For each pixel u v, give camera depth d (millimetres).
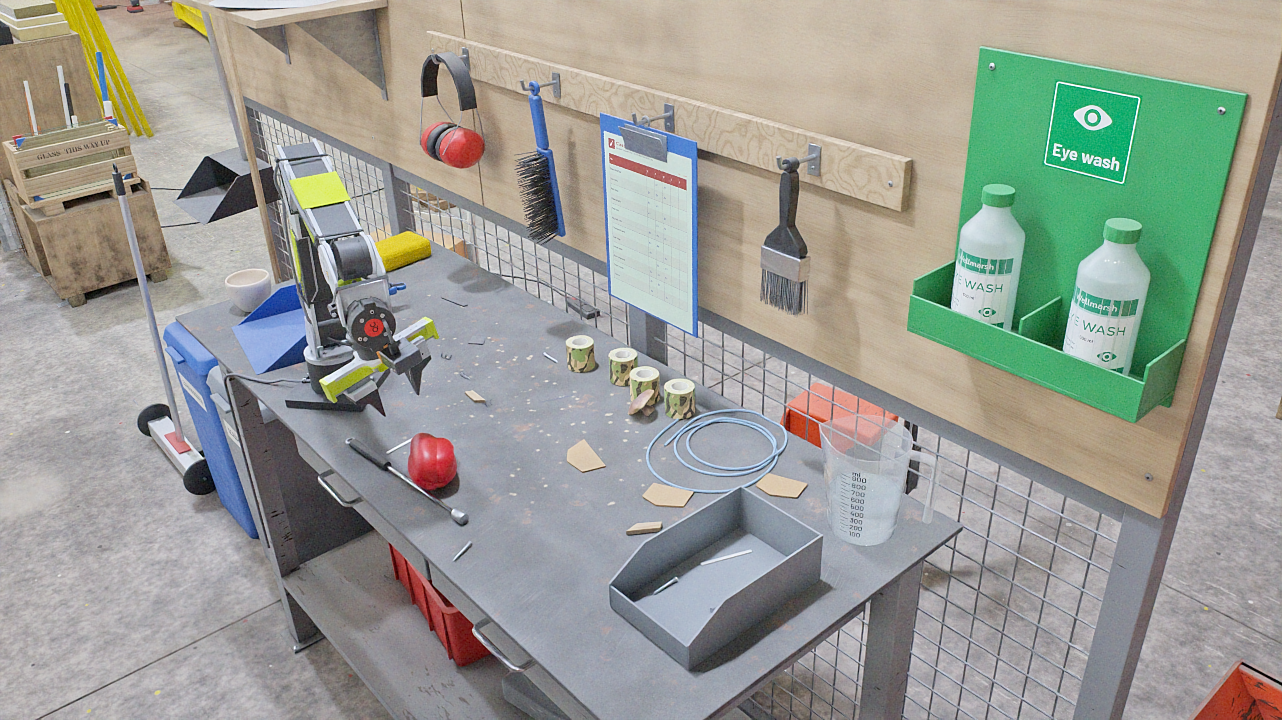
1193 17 1002
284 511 2367
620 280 1790
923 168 1310
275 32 2699
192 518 2993
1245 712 1323
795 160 1388
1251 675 1325
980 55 1187
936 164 1292
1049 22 1116
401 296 2178
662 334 1970
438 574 1596
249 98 3151
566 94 1815
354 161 5868
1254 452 3113
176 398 3599
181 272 4565
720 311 1719
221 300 4295
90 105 4510
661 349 1983
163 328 4083
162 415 3361
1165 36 1028
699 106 1565
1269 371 3528
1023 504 2931
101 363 3843
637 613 1283
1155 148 1069
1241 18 969
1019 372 1189
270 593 2700
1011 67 1163
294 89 2788
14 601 2697
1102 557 2721
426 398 1808
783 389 3527
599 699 1200
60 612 2656
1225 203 1039
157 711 2356
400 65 2281
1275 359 3599
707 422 1703
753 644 1269
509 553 1435
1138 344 1159
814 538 1344
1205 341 1104
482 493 1559
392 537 1707
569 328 2025
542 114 1814
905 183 1325
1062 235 1186
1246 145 1005
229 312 2136
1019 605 2575
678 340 3860
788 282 1459
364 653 2202
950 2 1200
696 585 1360
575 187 1920
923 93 1271
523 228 2165
